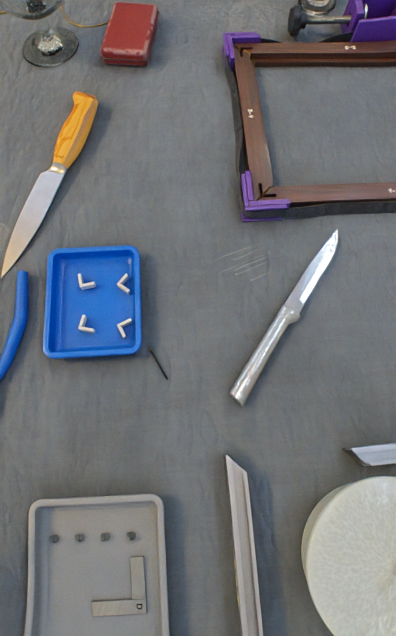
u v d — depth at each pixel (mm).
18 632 282
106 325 350
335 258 375
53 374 341
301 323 355
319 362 344
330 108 431
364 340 350
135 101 433
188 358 345
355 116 428
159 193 396
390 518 263
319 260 366
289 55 441
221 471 317
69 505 302
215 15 478
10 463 319
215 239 381
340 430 327
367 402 334
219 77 444
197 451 322
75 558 294
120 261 369
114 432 326
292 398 335
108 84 441
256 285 366
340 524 264
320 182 400
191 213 390
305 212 380
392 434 326
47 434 326
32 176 403
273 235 382
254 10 481
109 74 446
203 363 344
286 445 323
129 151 412
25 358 345
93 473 317
